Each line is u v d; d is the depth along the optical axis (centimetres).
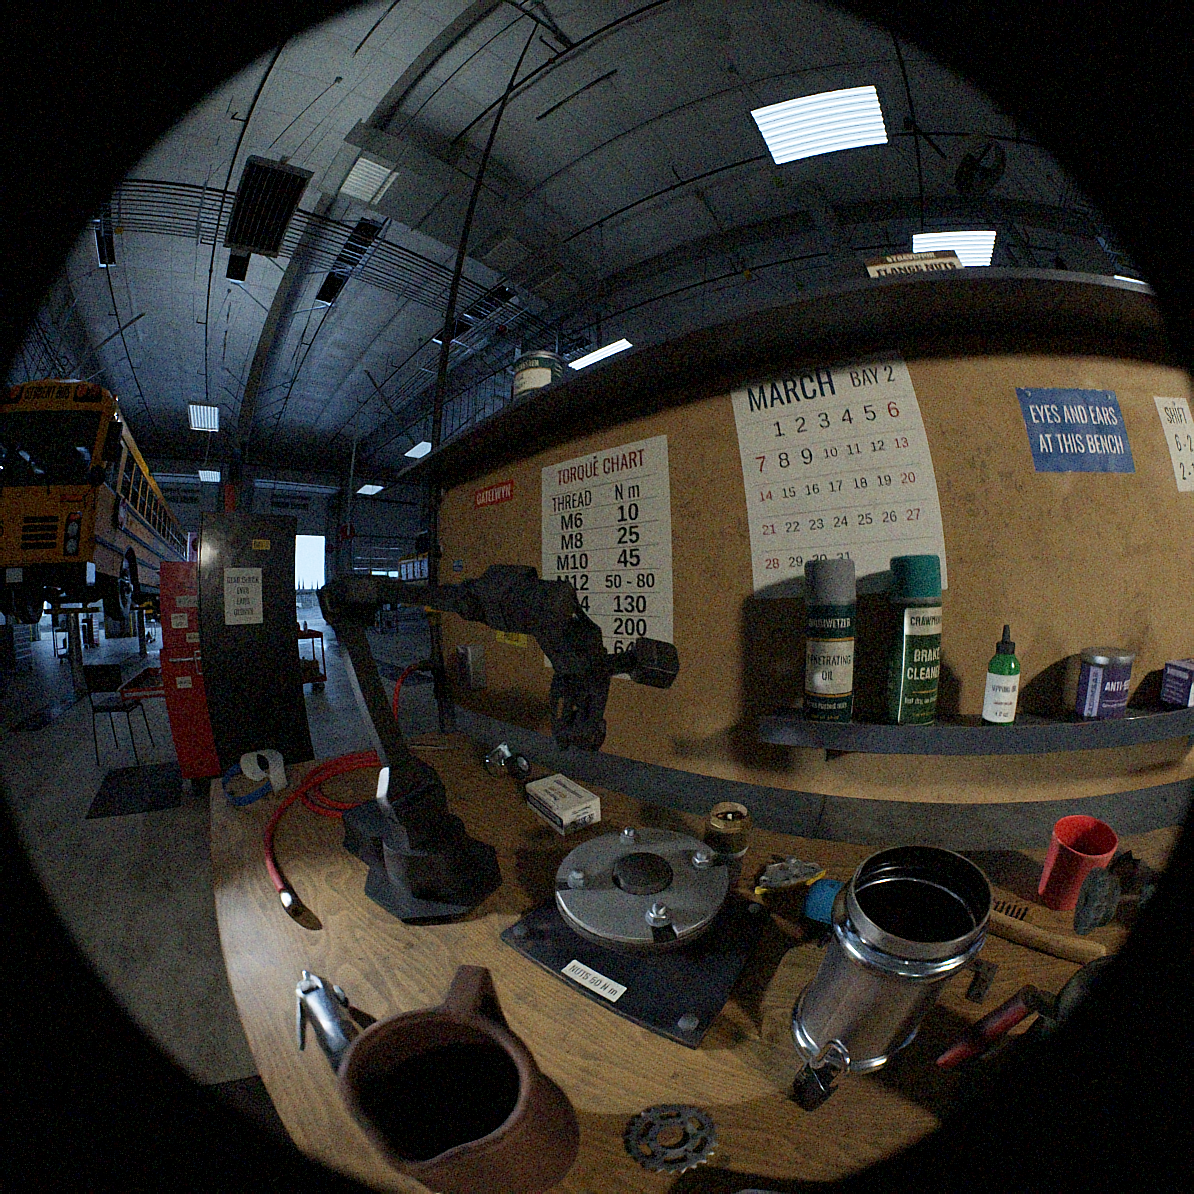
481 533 93.4
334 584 42.0
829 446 45.5
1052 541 26.2
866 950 13.6
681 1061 16.9
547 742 317.3
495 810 65.4
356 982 22.4
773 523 51.4
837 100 91.7
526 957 30.7
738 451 54.0
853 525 44.3
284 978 18.8
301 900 32.2
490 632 91.9
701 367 52.9
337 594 41.8
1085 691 19.7
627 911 28.8
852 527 44.4
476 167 318.9
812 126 127.3
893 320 33.2
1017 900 18.7
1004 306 21.6
